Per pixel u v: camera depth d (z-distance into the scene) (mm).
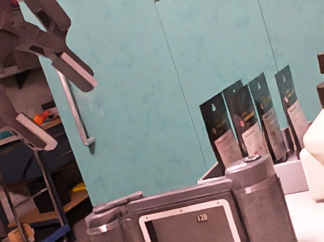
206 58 1599
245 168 487
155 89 1706
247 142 717
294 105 799
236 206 496
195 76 1633
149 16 1635
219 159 736
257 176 489
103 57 1751
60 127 4425
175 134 1727
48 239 3978
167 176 1791
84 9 1725
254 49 1528
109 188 1912
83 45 1770
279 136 828
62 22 438
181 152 1738
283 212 504
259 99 801
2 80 4886
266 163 493
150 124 1755
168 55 1649
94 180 1930
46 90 5358
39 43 429
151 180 1824
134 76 1724
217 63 1589
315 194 620
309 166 612
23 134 425
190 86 1650
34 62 5282
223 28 1547
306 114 1523
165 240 540
